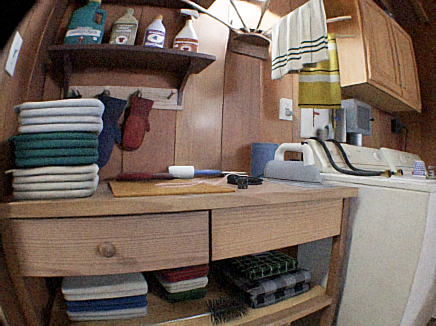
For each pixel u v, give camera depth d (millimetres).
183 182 811
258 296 800
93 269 448
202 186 706
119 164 934
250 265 889
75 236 425
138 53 760
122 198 473
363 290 893
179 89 992
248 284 827
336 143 1219
